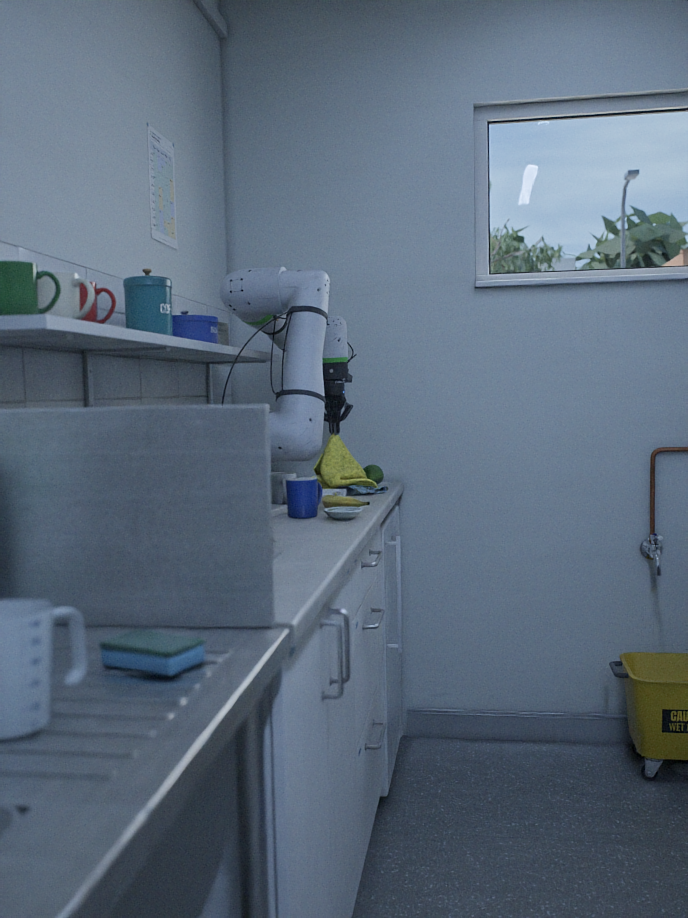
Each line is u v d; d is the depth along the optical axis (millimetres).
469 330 3030
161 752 796
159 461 1207
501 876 2246
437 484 3089
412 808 2622
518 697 3108
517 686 3105
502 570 3080
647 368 2954
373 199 3041
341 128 3038
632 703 2795
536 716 3093
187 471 1203
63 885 583
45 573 1245
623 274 2979
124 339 1658
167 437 1203
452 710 3134
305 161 3065
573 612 3056
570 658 3070
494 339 3020
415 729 3161
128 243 2235
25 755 796
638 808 2590
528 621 3081
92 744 818
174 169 2585
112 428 1213
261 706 1181
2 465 1241
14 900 567
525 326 3001
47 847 633
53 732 846
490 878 2238
